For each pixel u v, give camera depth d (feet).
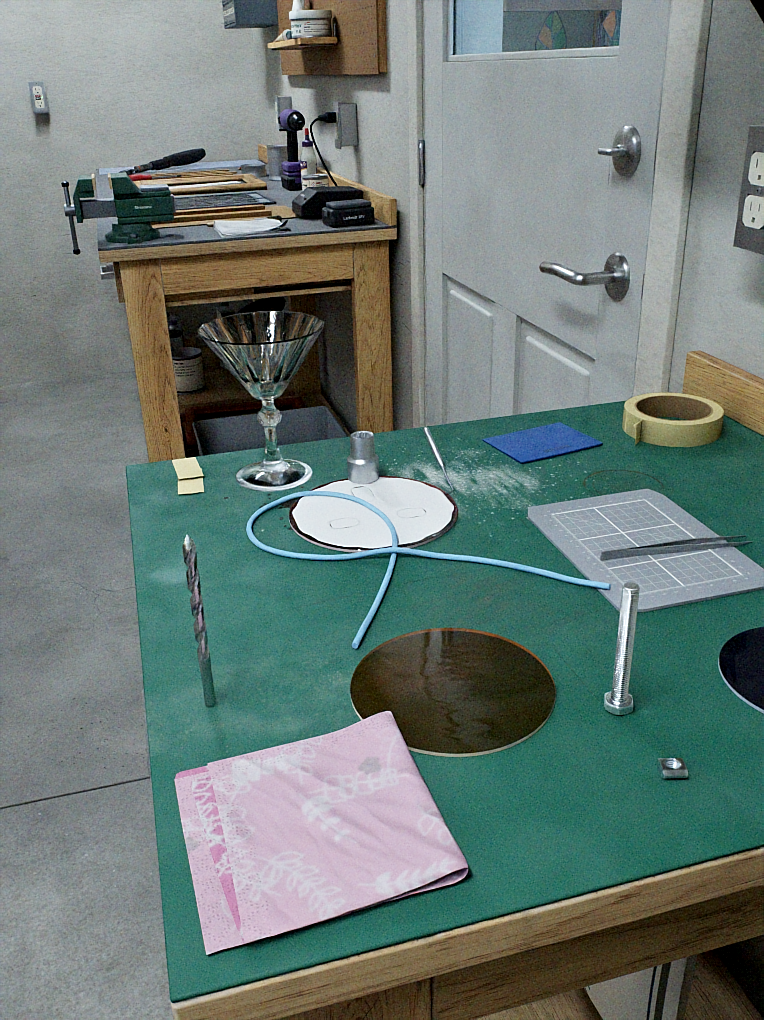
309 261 7.018
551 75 4.383
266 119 12.079
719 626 2.077
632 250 3.916
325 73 8.325
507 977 1.627
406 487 2.786
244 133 12.636
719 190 3.295
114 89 11.980
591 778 1.651
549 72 4.398
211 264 6.829
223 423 8.694
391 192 7.164
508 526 2.555
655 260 3.677
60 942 4.665
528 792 1.625
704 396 3.382
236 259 6.863
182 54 12.023
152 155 12.437
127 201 6.609
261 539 2.530
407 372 7.465
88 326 13.154
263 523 2.619
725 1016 3.643
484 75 5.136
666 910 1.502
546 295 4.788
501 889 1.436
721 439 3.083
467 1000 1.624
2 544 8.674
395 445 3.123
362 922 1.388
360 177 7.983
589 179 4.182
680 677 1.911
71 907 4.860
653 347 3.786
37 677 6.736
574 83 4.184
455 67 5.529
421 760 1.708
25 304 12.797
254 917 1.381
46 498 9.589
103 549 8.521
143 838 5.286
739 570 2.280
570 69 4.200
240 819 1.568
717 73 3.210
